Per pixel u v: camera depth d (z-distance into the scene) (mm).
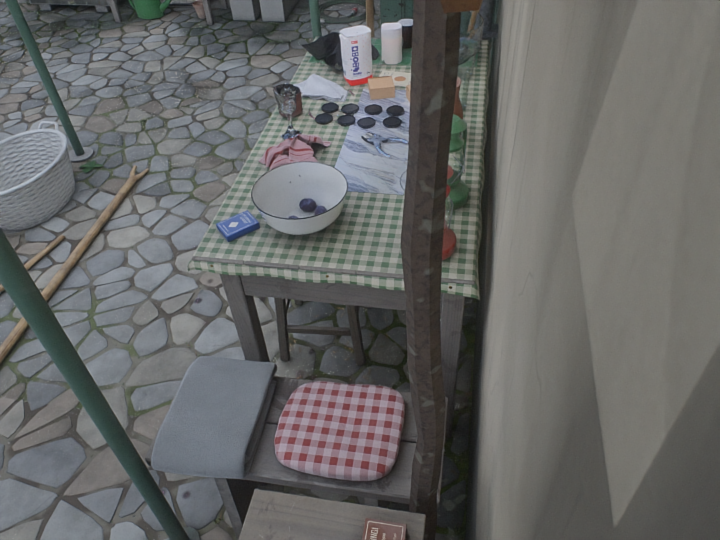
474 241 1464
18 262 949
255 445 1411
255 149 1824
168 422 1405
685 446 198
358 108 1957
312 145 1824
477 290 1364
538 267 606
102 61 4154
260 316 2332
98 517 1785
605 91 368
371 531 924
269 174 1549
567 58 536
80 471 1897
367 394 1460
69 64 4151
